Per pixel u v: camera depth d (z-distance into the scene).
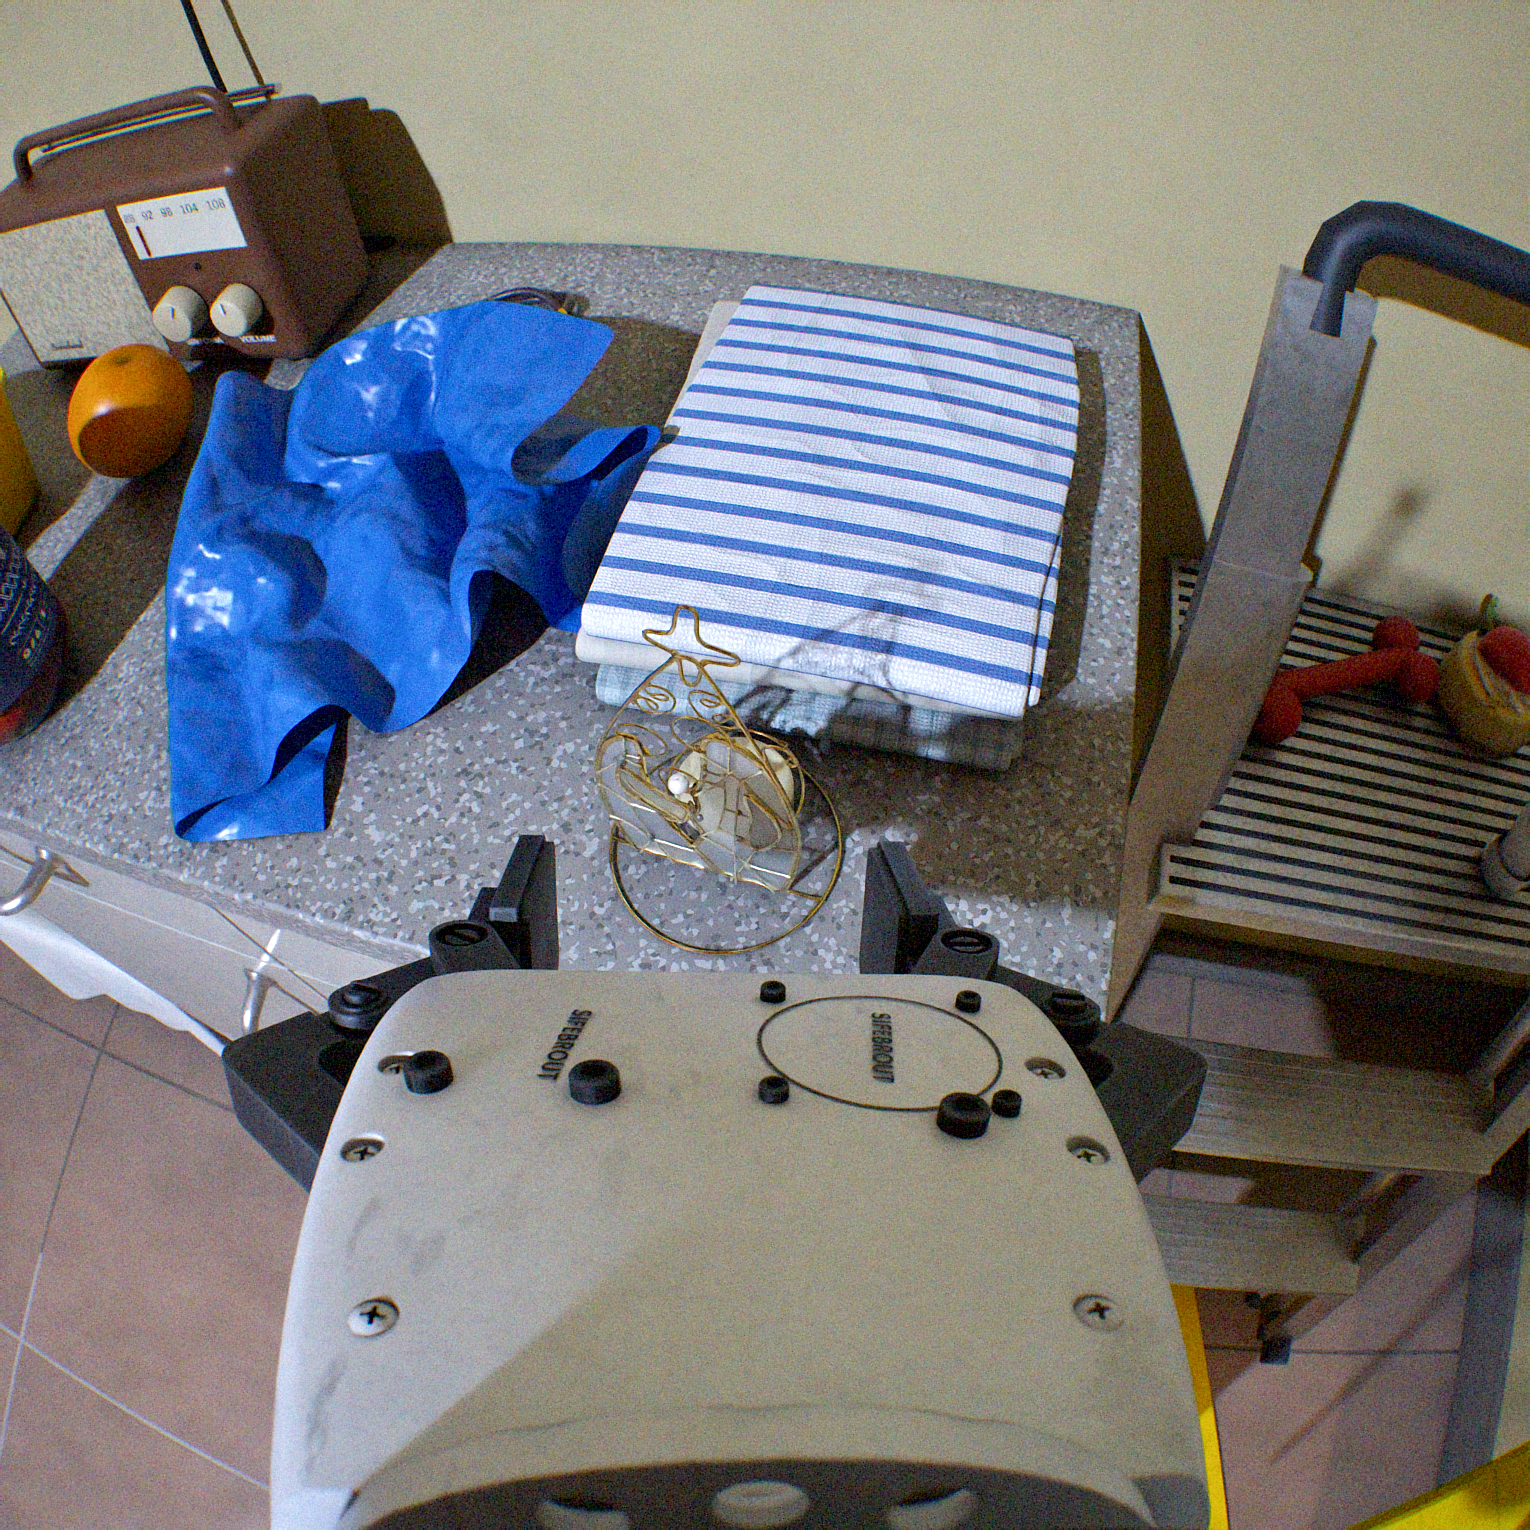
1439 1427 0.884
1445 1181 0.688
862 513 0.359
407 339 0.424
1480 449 0.482
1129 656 0.376
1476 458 0.488
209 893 0.345
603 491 0.368
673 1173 0.103
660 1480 0.056
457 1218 0.094
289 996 0.589
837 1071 0.125
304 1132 0.130
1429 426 0.484
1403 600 0.605
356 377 0.422
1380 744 0.561
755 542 0.354
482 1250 0.090
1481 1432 0.807
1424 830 0.531
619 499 0.380
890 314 0.418
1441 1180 0.688
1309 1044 1.141
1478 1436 0.809
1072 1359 0.081
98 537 0.432
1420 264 0.326
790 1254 0.091
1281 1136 0.660
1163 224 0.437
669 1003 0.142
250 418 0.407
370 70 0.432
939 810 0.347
